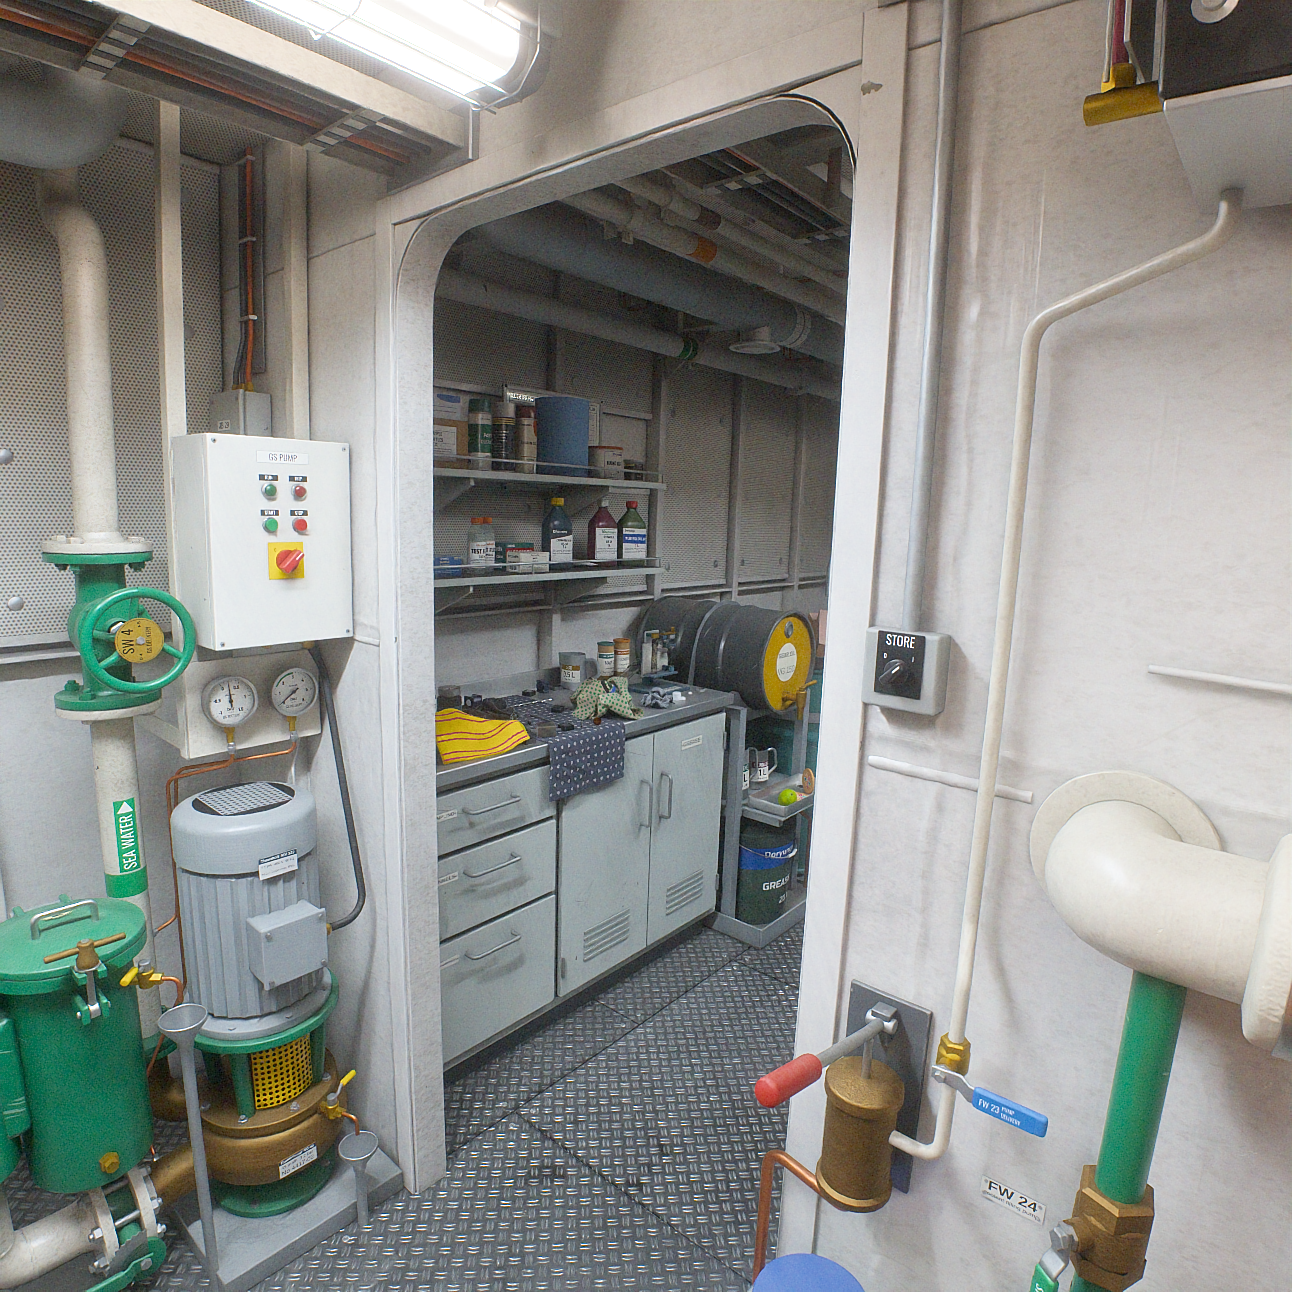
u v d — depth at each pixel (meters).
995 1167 0.871
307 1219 1.592
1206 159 0.535
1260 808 0.682
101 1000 1.234
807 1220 1.037
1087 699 0.767
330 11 0.861
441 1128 1.758
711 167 1.348
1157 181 0.681
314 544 1.523
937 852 0.882
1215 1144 0.726
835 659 0.930
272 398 1.759
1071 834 0.707
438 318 2.334
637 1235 1.651
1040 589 0.785
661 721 2.456
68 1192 1.290
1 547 1.606
